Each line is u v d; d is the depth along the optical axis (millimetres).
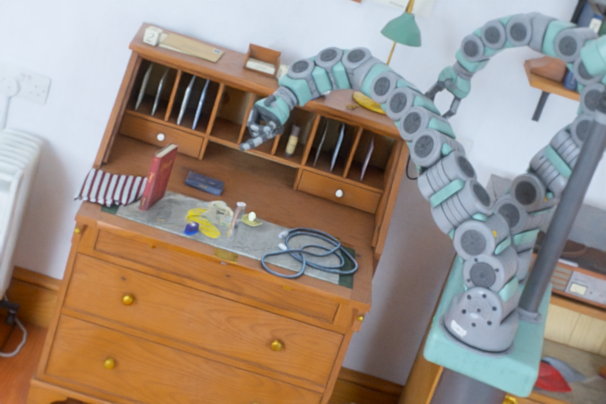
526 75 3898
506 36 3471
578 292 3782
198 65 3786
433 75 4023
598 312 3790
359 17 3972
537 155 3449
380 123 3818
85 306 3829
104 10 4007
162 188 3579
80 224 3462
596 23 3756
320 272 3508
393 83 3320
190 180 3745
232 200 3753
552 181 3433
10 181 3809
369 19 3972
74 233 3472
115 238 3748
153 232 3428
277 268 3462
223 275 3770
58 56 4066
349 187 3945
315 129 3887
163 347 3862
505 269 3108
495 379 3172
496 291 3115
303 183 3949
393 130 3822
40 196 4233
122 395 3926
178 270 3772
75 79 4089
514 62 3995
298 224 3745
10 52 4069
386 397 4396
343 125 4014
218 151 4041
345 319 3796
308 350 3840
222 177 3876
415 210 4180
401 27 3730
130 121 3909
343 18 3976
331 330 3816
